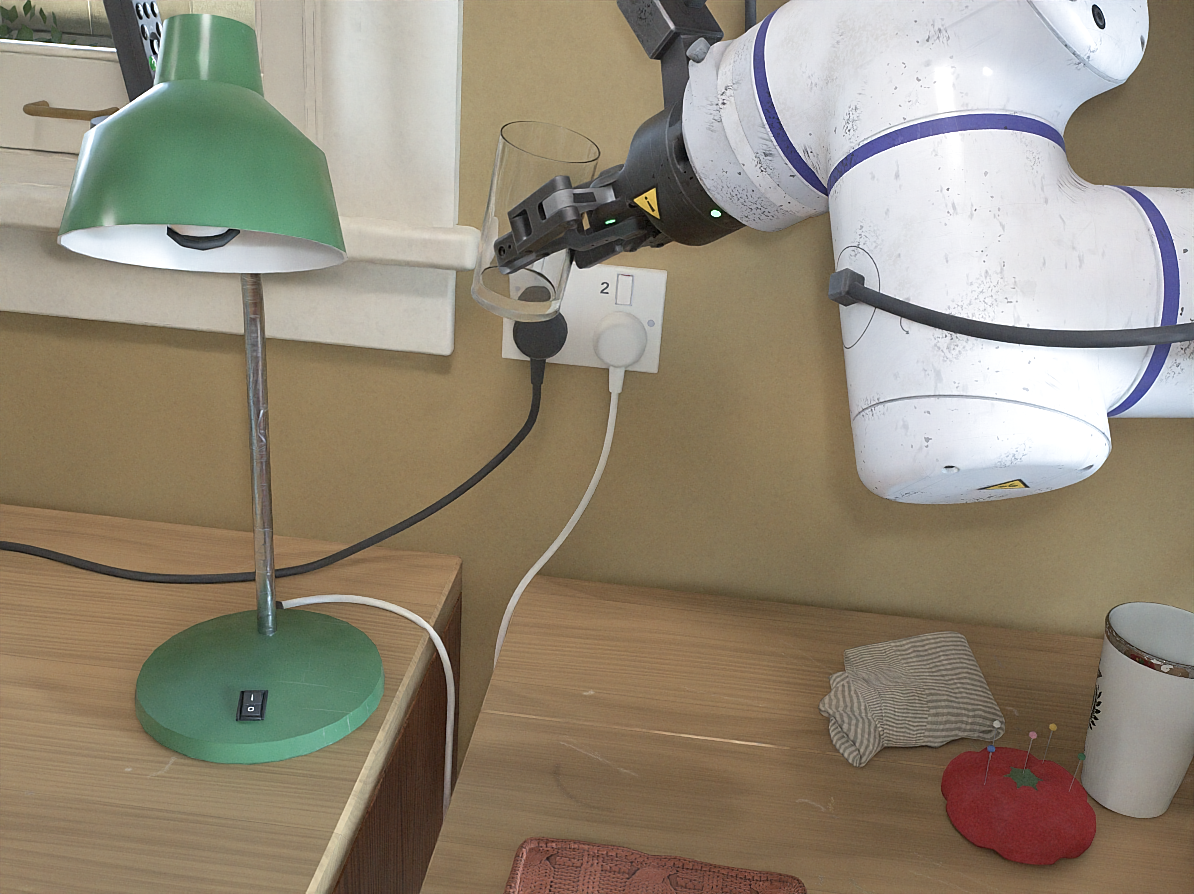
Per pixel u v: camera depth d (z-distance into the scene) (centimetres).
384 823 74.4
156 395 92.5
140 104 49.3
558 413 89.5
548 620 86.5
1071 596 90.7
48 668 75.2
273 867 60.8
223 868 60.5
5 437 95.4
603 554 93.7
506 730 74.2
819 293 83.8
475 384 89.3
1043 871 65.9
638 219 65.3
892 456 46.0
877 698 76.0
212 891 59.0
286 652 74.0
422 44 78.3
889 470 46.5
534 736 73.8
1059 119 48.5
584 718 75.9
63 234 49.1
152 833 62.4
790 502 90.3
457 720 98.2
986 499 51.2
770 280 83.9
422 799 86.4
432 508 88.7
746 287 84.2
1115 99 76.9
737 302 84.7
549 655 82.3
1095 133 77.8
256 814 64.3
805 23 52.2
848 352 49.3
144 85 83.5
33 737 68.9
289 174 49.7
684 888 62.0
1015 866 66.1
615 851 63.5
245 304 67.6
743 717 77.2
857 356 48.3
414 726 80.6
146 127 47.8
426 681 83.2
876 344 47.1
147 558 88.8
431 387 89.8
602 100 80.4
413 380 89.7
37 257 87.7
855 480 89.0
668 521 92.0
